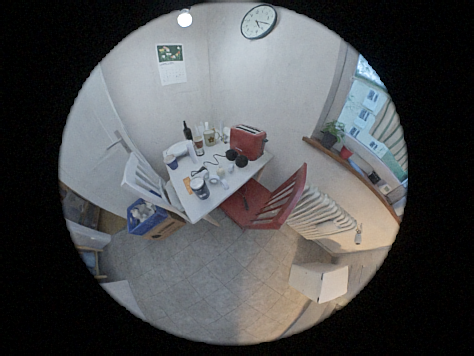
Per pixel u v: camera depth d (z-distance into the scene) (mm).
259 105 484
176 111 609
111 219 598
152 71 234
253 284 434
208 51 335
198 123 858
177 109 603
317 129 372
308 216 489
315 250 563
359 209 205
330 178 359
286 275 451
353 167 205
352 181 237
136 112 354
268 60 231
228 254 677
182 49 221
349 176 248
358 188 208
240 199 673
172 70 325
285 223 882
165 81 359
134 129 414
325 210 382
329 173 355
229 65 378
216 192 403
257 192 715
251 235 820
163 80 343
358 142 182
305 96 258
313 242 642
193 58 336
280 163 636
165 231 650
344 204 306
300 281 287
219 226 893
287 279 414
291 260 561
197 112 765
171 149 623
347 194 278
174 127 693
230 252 692
